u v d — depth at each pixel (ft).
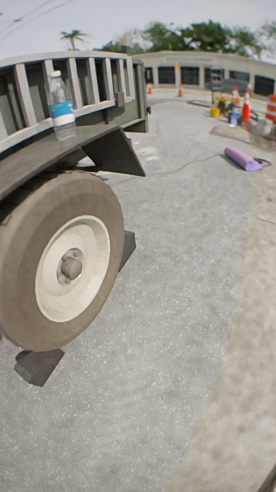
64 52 1.367
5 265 1.287
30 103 1.429
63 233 2.061
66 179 1.640
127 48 2.139
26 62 1.116
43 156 1.322
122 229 2.842
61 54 1.356
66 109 1.383
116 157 2.476
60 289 2.217
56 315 2.124
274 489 0.775
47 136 1.871
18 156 1.483
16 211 1.331
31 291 1.614
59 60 1.499
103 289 2.881
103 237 2.594
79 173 1.823
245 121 13.137
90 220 2.221
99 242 2.651
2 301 1.321
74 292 2.549
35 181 1.556
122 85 2.499
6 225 1.289
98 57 1.807
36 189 1.447
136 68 2.837
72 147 1.398
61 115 1.398
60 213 1.672
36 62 1.251
